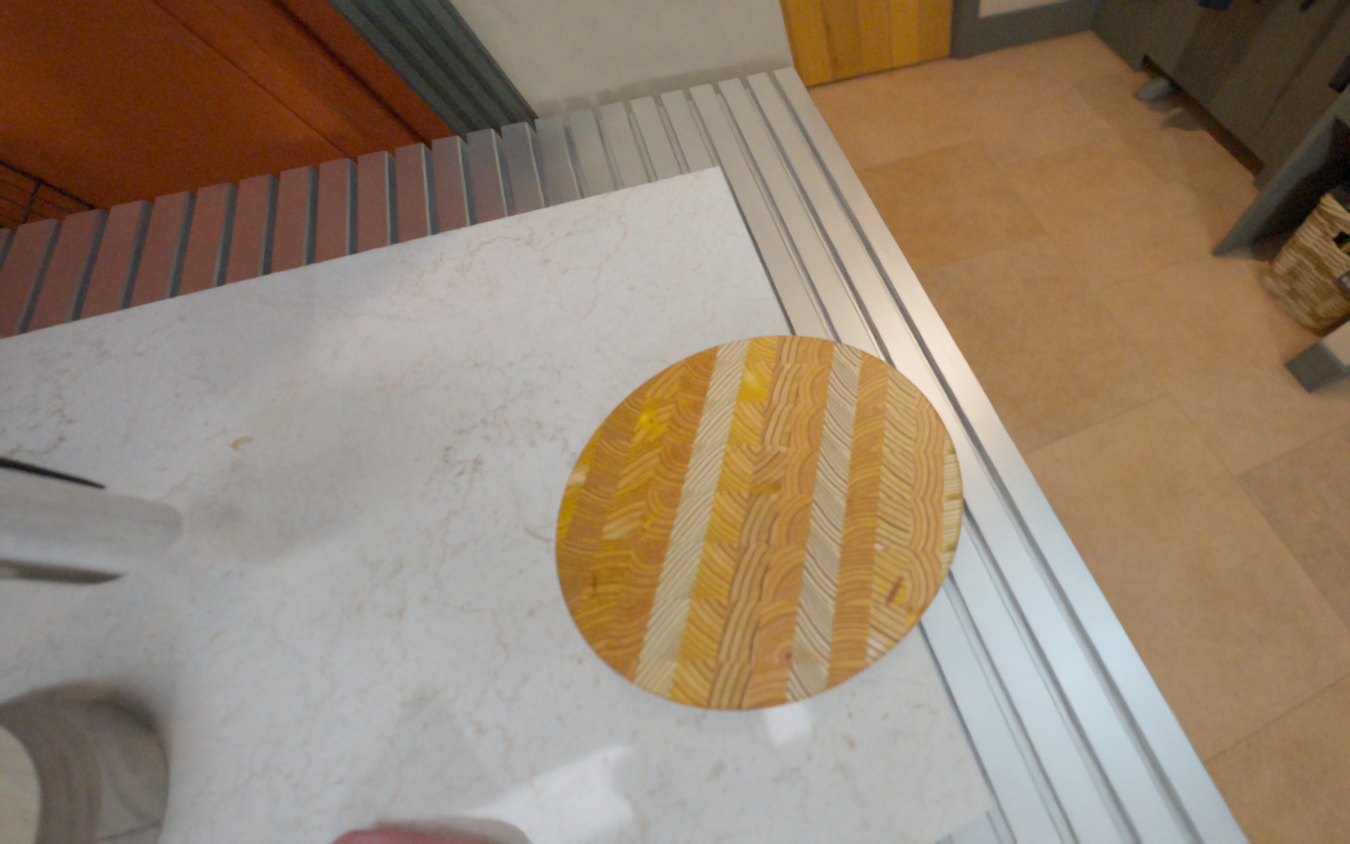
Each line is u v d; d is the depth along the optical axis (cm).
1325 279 126.4
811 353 33.6
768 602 26.7
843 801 25.2
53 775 21.6
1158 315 138.4
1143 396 126.9
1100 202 157.0
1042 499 32.7
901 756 26.1
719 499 29.0
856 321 38.3
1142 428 122.9
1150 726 27.4
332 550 29.3
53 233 38.9
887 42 172.8
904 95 176.4
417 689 26.5
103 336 34.8
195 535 29.4
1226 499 115.8
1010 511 33.5
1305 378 128.3
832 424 31.4
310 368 34.4
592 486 29.0
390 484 31.2
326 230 40.0
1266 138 153.6
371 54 58.3
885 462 30.5
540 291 38.0
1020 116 174.0
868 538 28.4
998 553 31.1
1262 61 145.9
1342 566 110.1
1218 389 128.8
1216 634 102.9
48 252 38.2
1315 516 114.9
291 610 27.9
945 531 28.8
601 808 24.7
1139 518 112.9
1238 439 122.7
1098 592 30.3
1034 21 186.7
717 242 40.9
